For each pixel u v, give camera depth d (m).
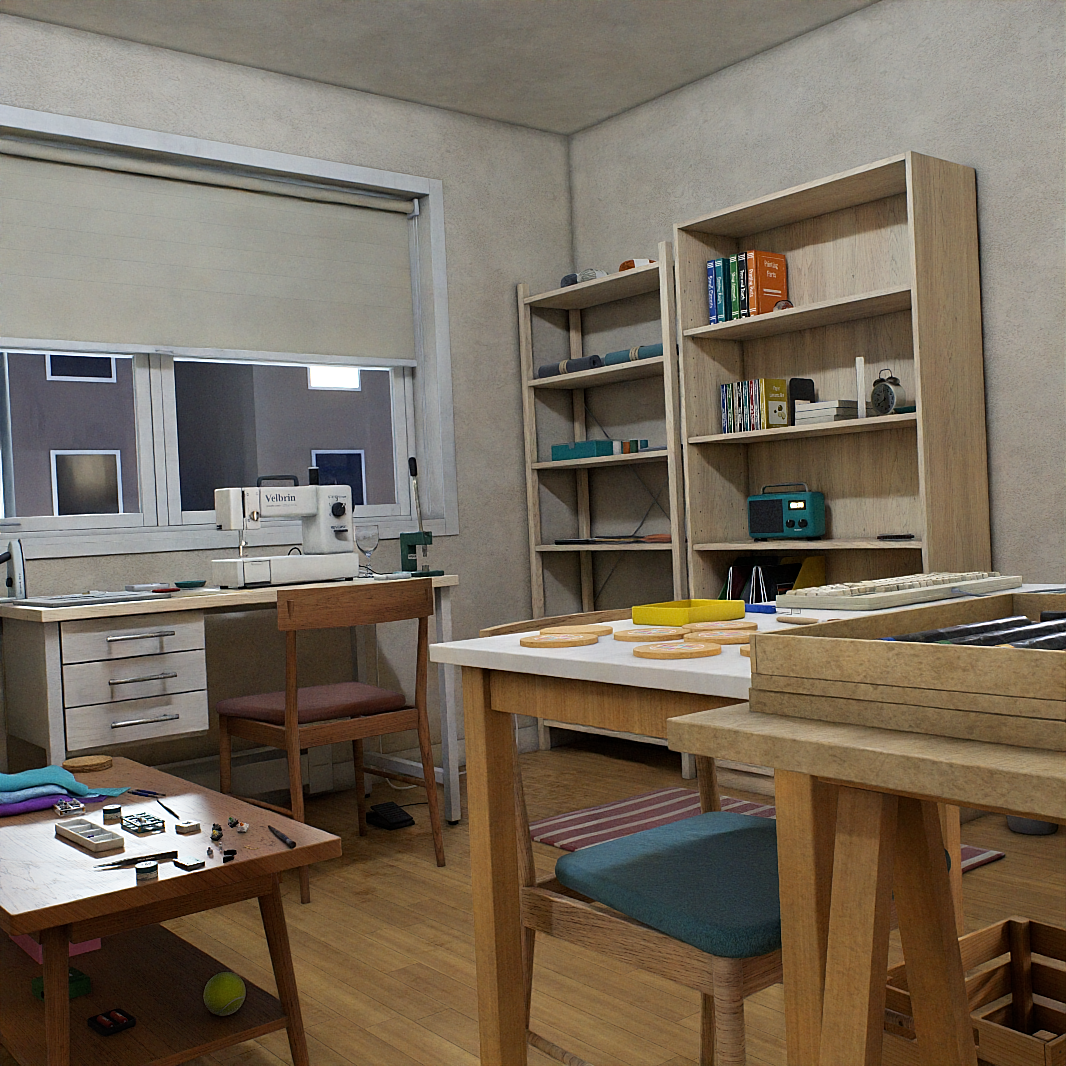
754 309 3.802
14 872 1.760
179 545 3.716
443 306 4.368
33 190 3.561
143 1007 1.932
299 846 1.830
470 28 3.682
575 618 1.770
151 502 3.841
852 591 1.739
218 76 3.837
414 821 3.556
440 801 3.838
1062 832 3.160
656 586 4.500
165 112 3.723
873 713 0.810
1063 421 3.236
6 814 2.112
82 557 3.535
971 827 3.249
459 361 4.420
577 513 4.773
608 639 1.451
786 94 3.918
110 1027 1.831
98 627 2.876
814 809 1.068
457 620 4.391
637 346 4.522
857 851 0.895
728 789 3.817
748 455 4.081
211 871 1.734
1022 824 3.154
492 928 1.460
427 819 3.614
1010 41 3.305
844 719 0.829
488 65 3.990
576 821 3.470
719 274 3.905
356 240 4.263
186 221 3.861
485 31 3.710
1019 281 3.317
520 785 1.599
